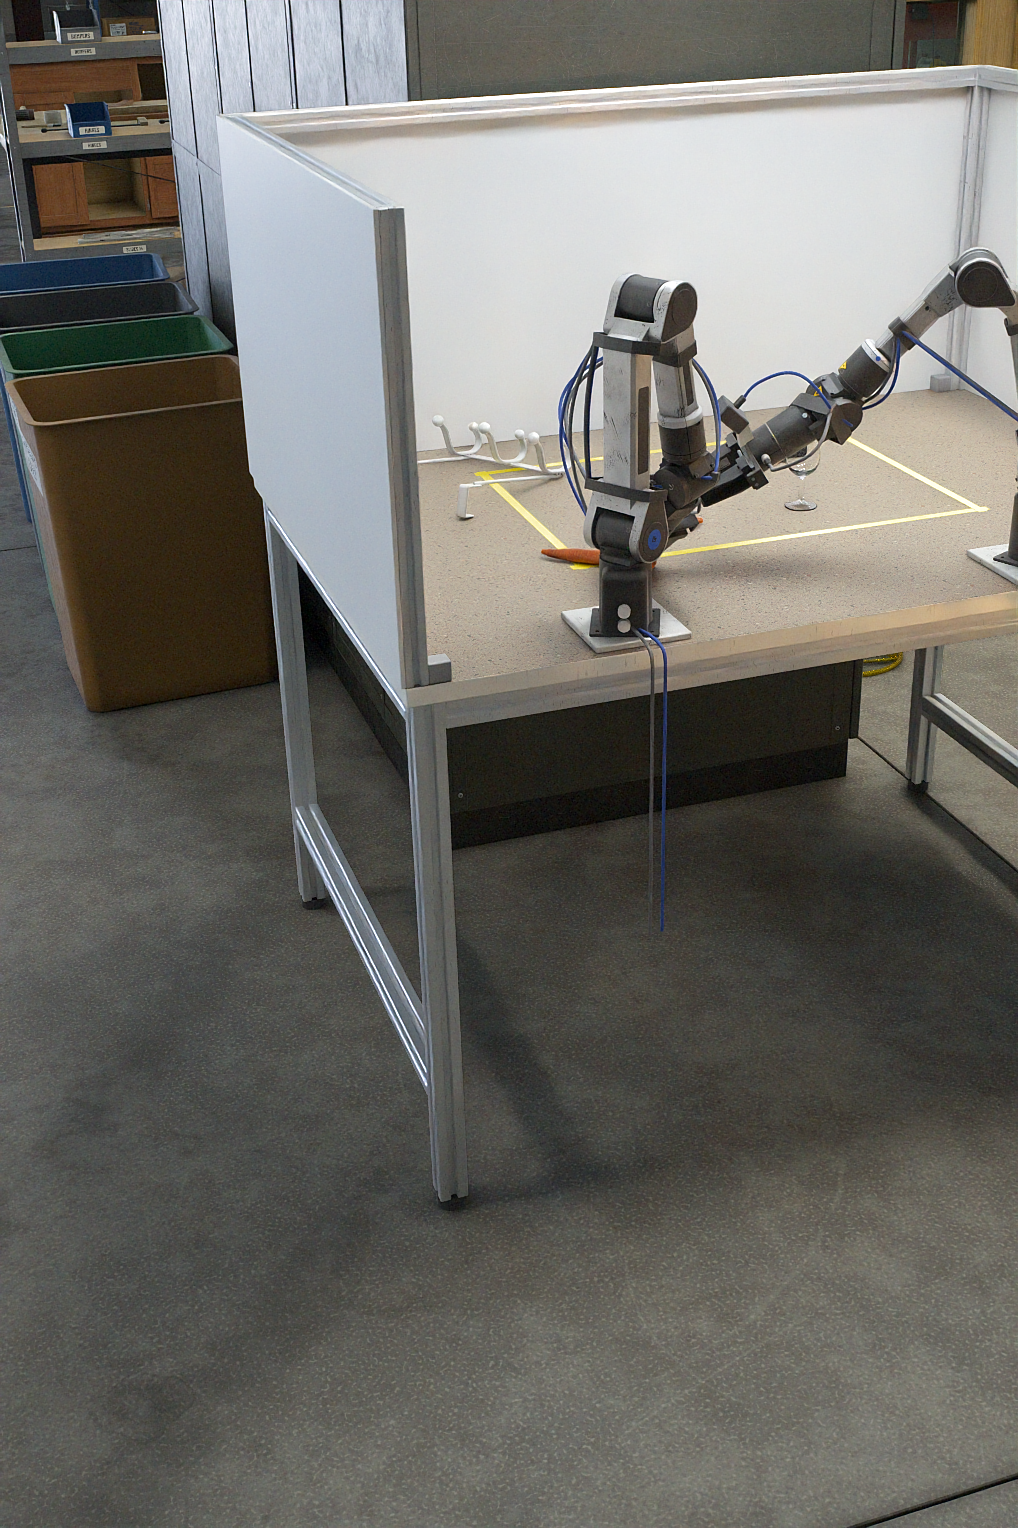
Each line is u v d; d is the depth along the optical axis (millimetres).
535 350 3045
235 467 3968
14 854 3529
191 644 4121
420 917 2358
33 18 14609
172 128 5339
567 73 2932
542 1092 2798
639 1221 2525
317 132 2778
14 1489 2129
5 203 10773
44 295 4968
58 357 4582
